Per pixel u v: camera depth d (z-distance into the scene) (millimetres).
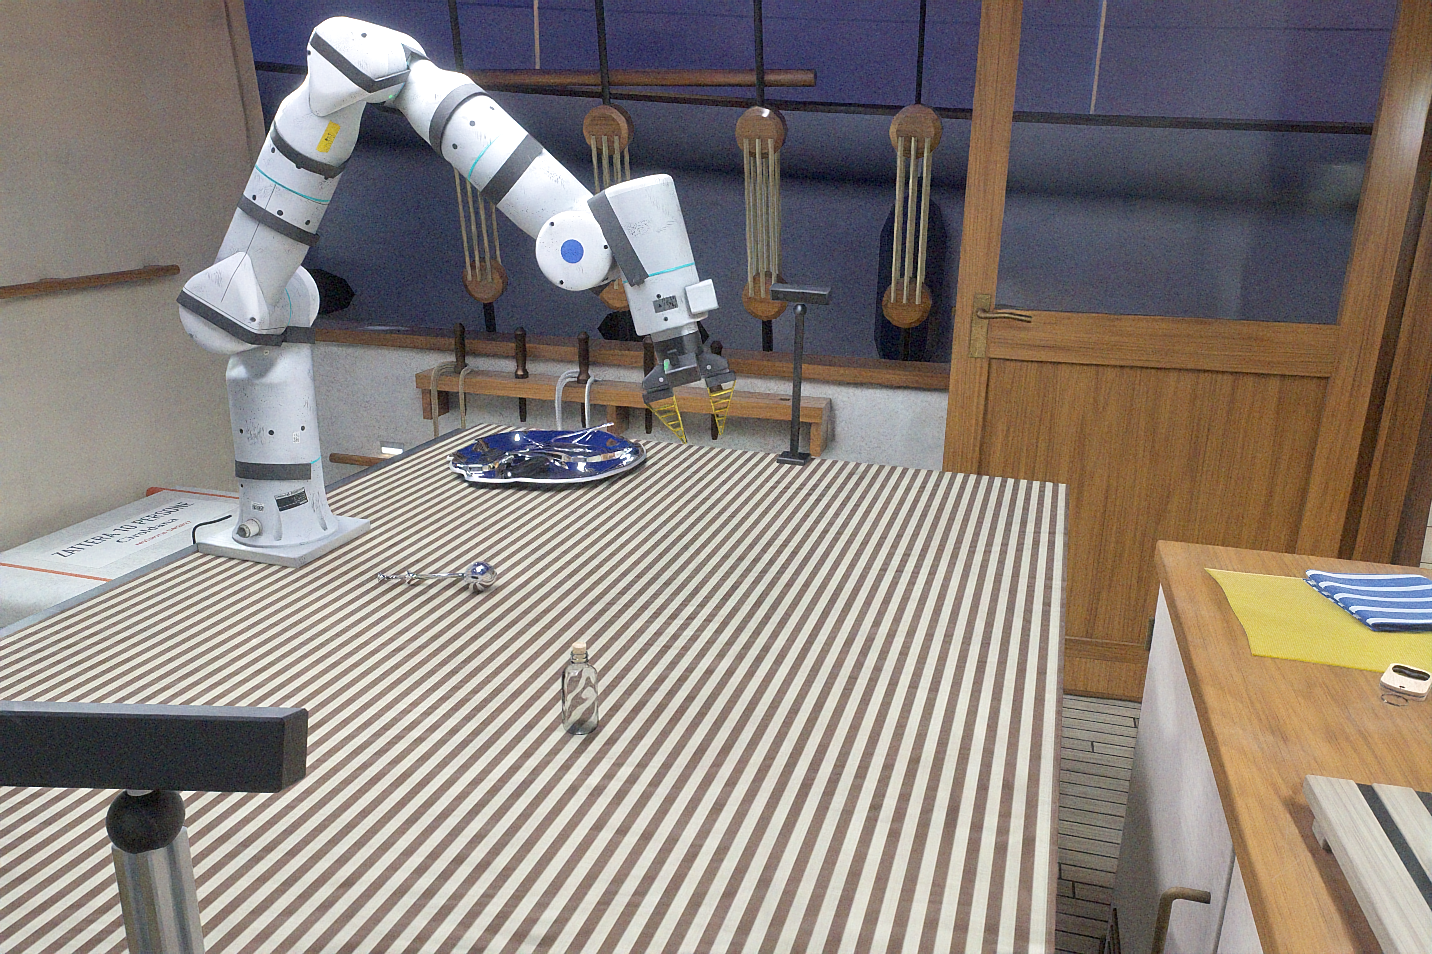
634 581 1605
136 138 3022
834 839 1014
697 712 1237
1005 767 1139
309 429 1662
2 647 1358
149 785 401
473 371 3284
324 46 1373
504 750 1151
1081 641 2809
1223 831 975
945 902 932
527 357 3264
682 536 1794
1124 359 2585
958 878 964
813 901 930
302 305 1622
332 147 1446
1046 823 1045
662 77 2880
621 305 3215
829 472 2166
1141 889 1393
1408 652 1176
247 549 1648
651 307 1381
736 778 1109
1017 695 1291
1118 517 2708
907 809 1063
